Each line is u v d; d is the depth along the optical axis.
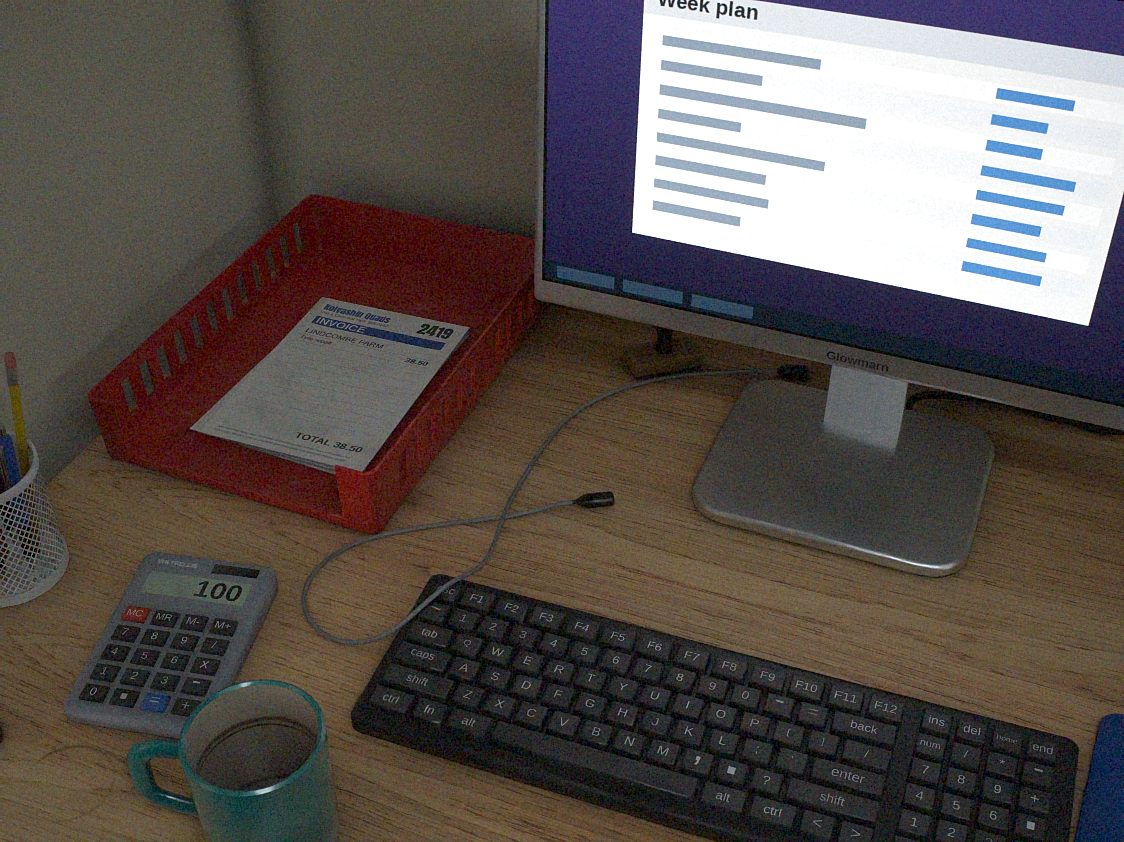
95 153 1.087
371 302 1.255
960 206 0.867
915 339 0.929
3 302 1.028
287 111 1.284
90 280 1.118
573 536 1.011
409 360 1.173
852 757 0.821
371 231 1.289
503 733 0.843
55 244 1.068
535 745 0.835
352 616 0.950
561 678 0.874
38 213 1.041
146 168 1.153
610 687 0.867
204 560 0.967
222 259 1.293
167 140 1.171
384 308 1.247
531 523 1.023
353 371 1.161
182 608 0.933
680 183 0.937
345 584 0.974
